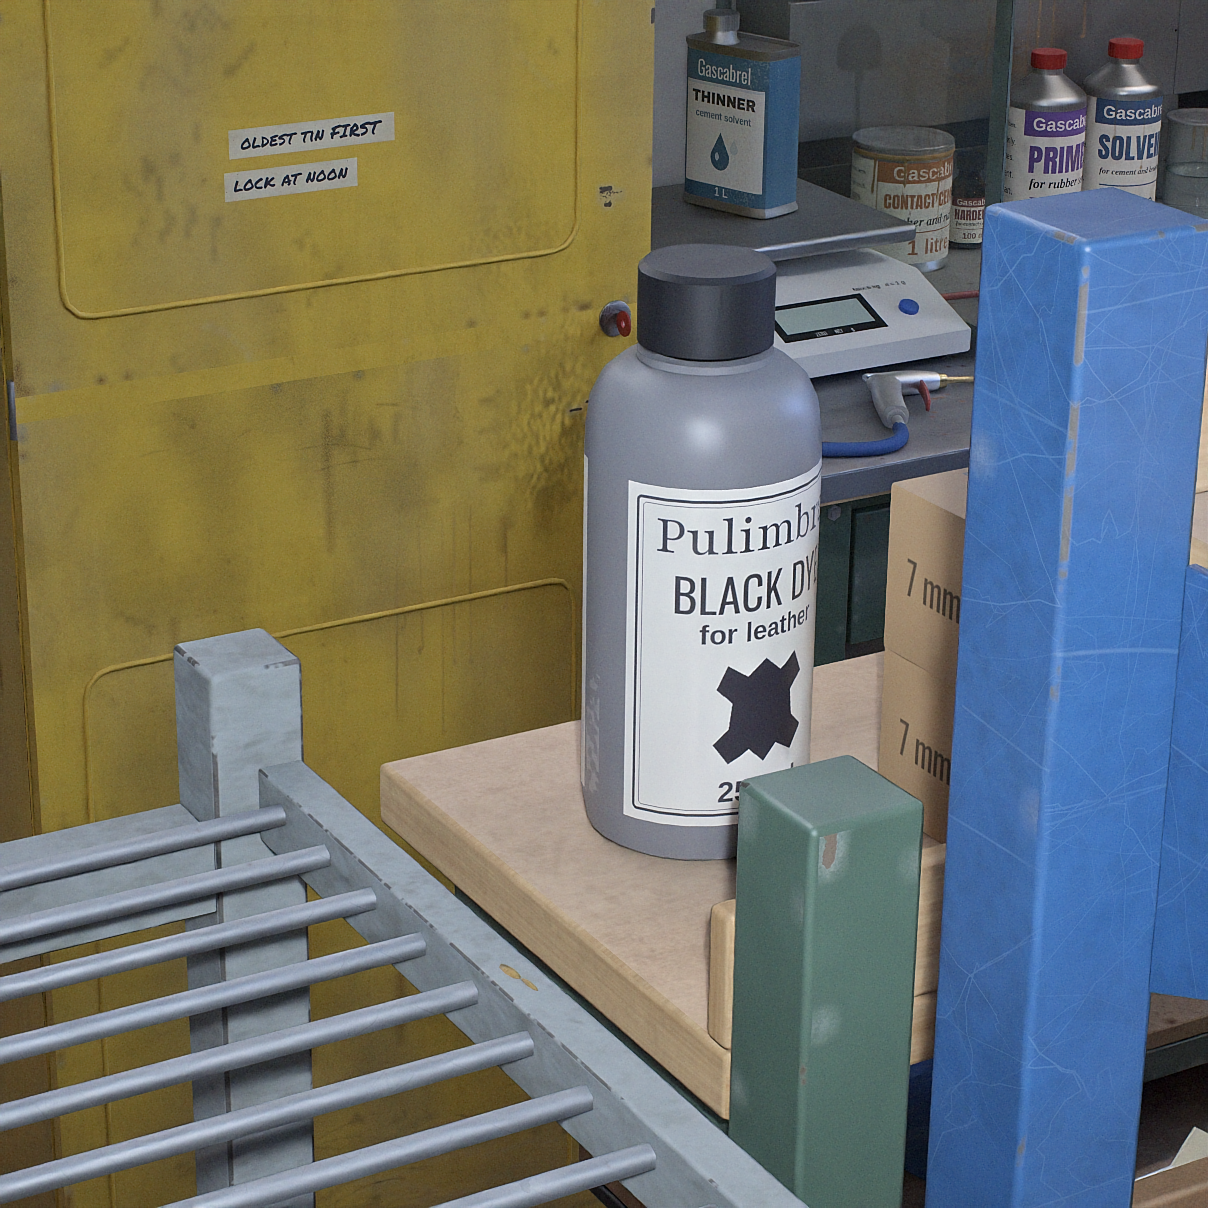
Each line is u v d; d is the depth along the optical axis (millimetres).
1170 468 543
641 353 755
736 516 746
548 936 768
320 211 2570
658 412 742
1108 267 521
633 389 747
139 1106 2776
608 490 755
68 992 2699
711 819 776
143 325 2523
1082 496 535
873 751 852
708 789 773
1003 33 2878
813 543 768
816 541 772
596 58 2654
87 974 675
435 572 2746
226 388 2580
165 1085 634
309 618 2696
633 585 758
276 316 2581
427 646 2768
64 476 2532
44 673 2583
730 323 741
